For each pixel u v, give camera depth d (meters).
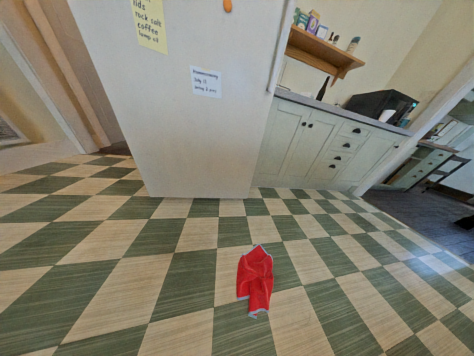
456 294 0.648
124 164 1.147
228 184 0.848
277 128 0.872
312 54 1.051
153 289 0.436
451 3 0.982
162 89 0.479
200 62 0.454
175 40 0.410
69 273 0.430
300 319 0.442
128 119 0.515
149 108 0.507
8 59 0.756
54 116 0.969
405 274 0.694
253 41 0.448
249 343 0.372
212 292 0.460
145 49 0.409
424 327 0.494
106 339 0.331
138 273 0.467
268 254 0.633
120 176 0.974
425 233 1.118
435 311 0.554
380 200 1.617
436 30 1.045
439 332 0.489
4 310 0.339
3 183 0.702
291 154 1.029
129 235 0.584
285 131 0.898
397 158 1.277
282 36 0.417
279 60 0.454
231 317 0.413
